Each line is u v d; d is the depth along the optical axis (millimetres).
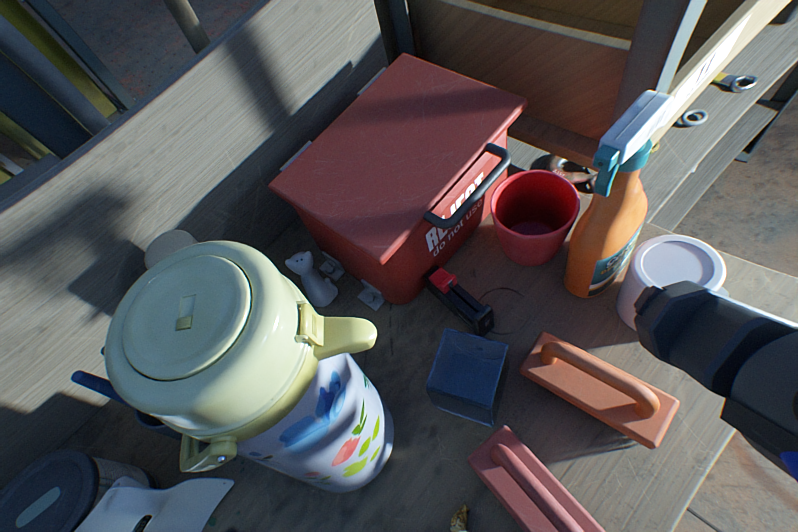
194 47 643
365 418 496
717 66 747
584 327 630
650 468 542
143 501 564
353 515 586
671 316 334
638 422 528
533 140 785
